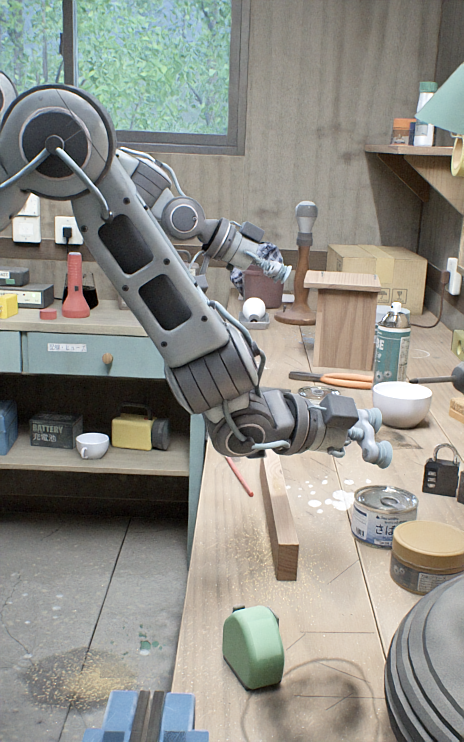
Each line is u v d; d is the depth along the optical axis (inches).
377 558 37.29
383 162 98.27
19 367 93.60
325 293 67.24
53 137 27.03
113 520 114.18
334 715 26.85
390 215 102.94
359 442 37.96
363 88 98.52
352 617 32.50
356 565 36.55
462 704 22.58
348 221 103.19
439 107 33.99
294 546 34.50
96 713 75.86
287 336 79.62
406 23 96.38
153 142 101.67
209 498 42.74
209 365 31.39
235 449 34.01
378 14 96.10
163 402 110.41
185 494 114.39
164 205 50.57
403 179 98.06
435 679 23.84
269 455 44.10
